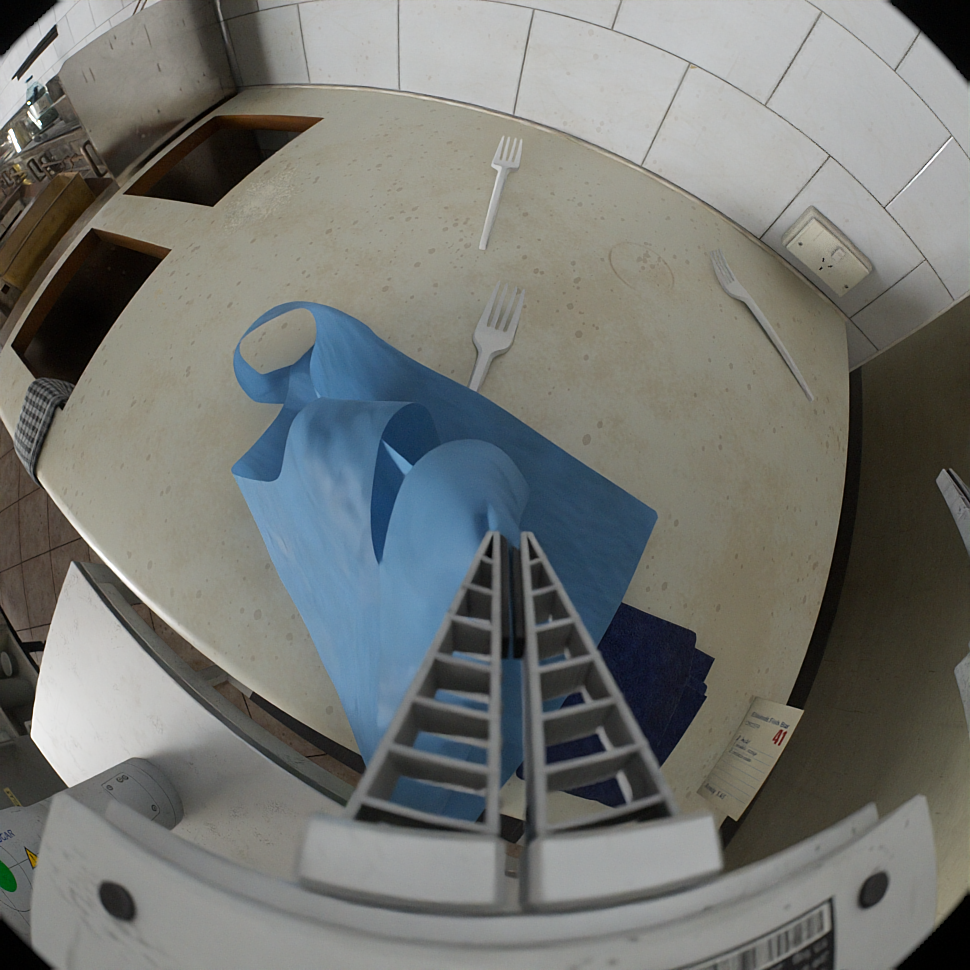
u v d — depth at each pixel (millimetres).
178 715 294
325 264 365
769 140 281
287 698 283
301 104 442
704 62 229
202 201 616
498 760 51
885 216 241
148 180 420
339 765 1055
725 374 377
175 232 368
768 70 186
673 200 435
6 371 309
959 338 709
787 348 398
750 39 157
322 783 316
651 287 391
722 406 368
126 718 283
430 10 278
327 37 342
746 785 239
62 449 302
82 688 280
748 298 391
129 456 310
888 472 1132
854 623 1052
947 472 109
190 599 291
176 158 441
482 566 93
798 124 229
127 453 310
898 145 135
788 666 318
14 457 1114
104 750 267
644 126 371
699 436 358
